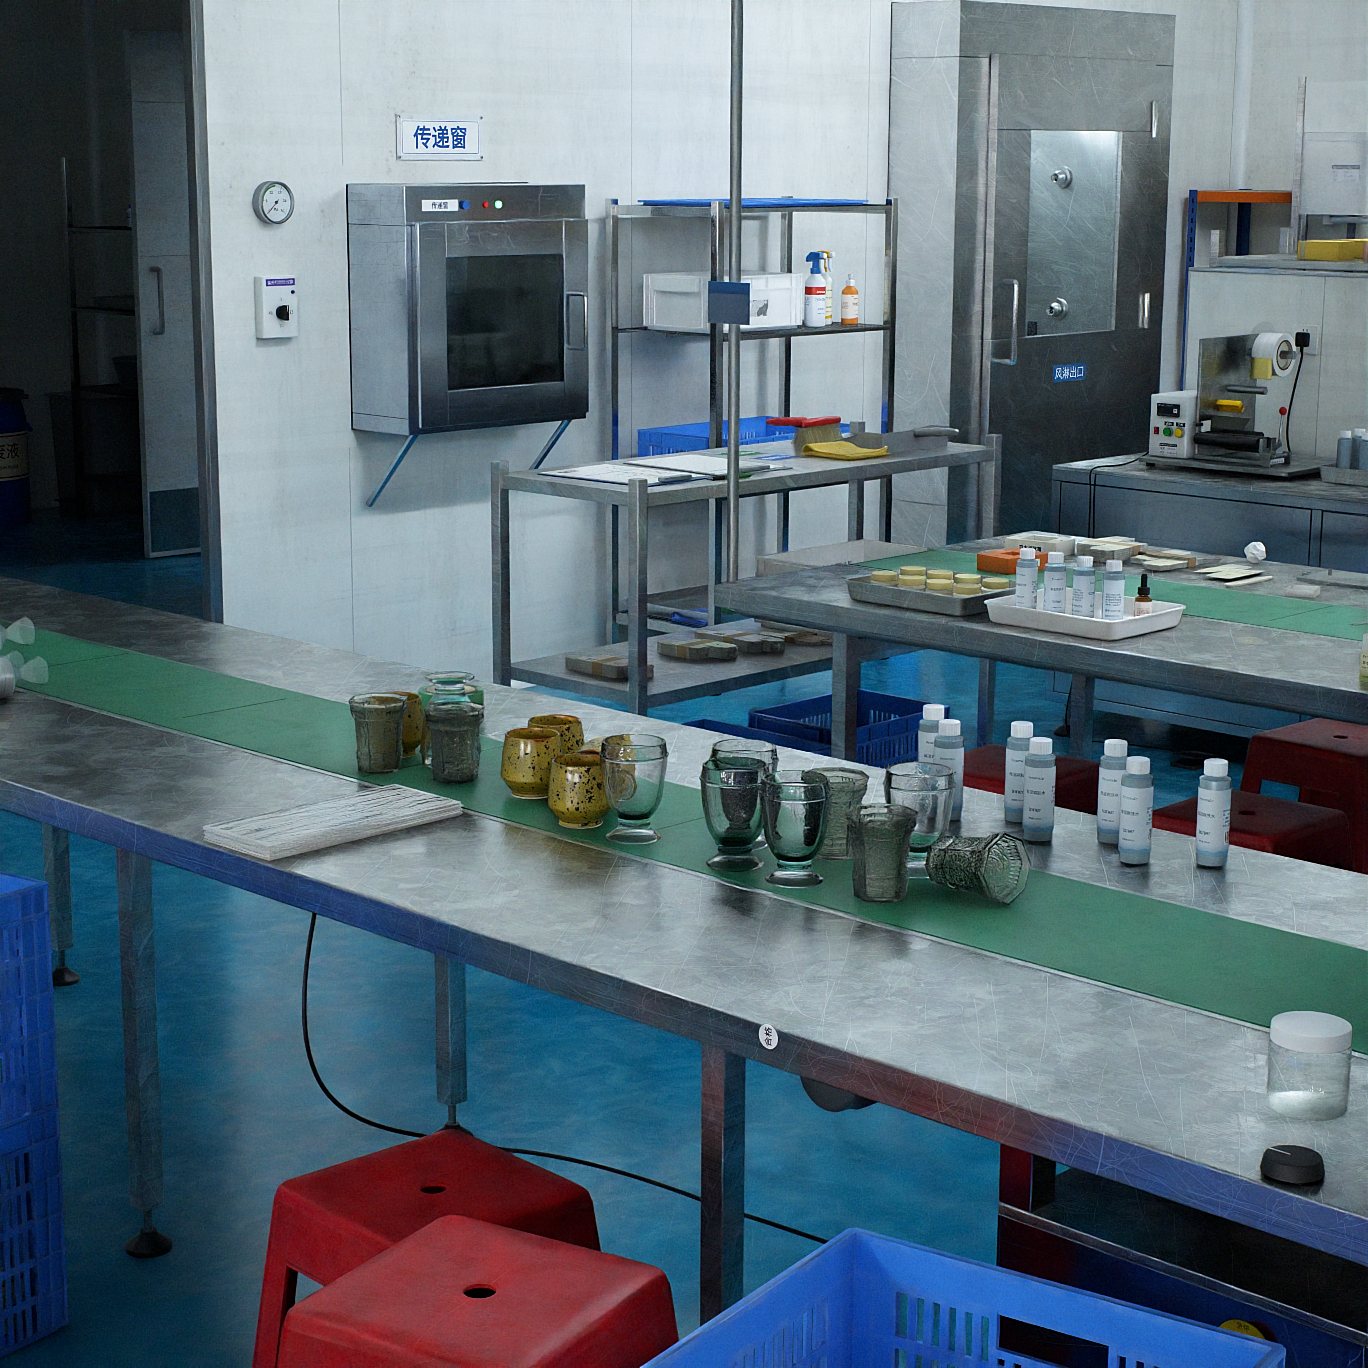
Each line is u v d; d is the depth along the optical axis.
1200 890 3.102
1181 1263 2.367
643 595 5.335
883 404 8.267
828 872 3.164
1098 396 9.444
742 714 7.605
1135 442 9.661
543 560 8.001
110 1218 4.011
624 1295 2.422
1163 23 9.461
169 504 10.413
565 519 8.044
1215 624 4.847
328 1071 4.651
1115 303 9.438
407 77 7.340
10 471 11.238
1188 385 7.664
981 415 9.004
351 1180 3.005
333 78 7.153
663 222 8.166
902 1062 2.513
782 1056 2.611
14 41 11.455
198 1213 4.031
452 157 7.495
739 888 3.101
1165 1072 2.489
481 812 3.445
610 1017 4.947
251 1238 3.939
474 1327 2.359
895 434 6.020
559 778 3.347
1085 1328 2.260
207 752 3.785
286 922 5.544
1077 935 2.915
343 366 7.324
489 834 3.340
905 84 8.814
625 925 2.951
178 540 10.469
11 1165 3.510
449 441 7.652
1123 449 9.610
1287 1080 2.470
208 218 6.915
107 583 9.832
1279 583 5.311
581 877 3.145
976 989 2.732
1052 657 4.684
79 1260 3.860
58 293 11.800
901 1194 4.116
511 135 7.654
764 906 3.028
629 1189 4.130
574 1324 2.362
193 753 3.779
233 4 6.880
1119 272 9.425
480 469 7.757
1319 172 9.467
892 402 8.267
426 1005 5.011
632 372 8.163
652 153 8.086
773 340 8.621
